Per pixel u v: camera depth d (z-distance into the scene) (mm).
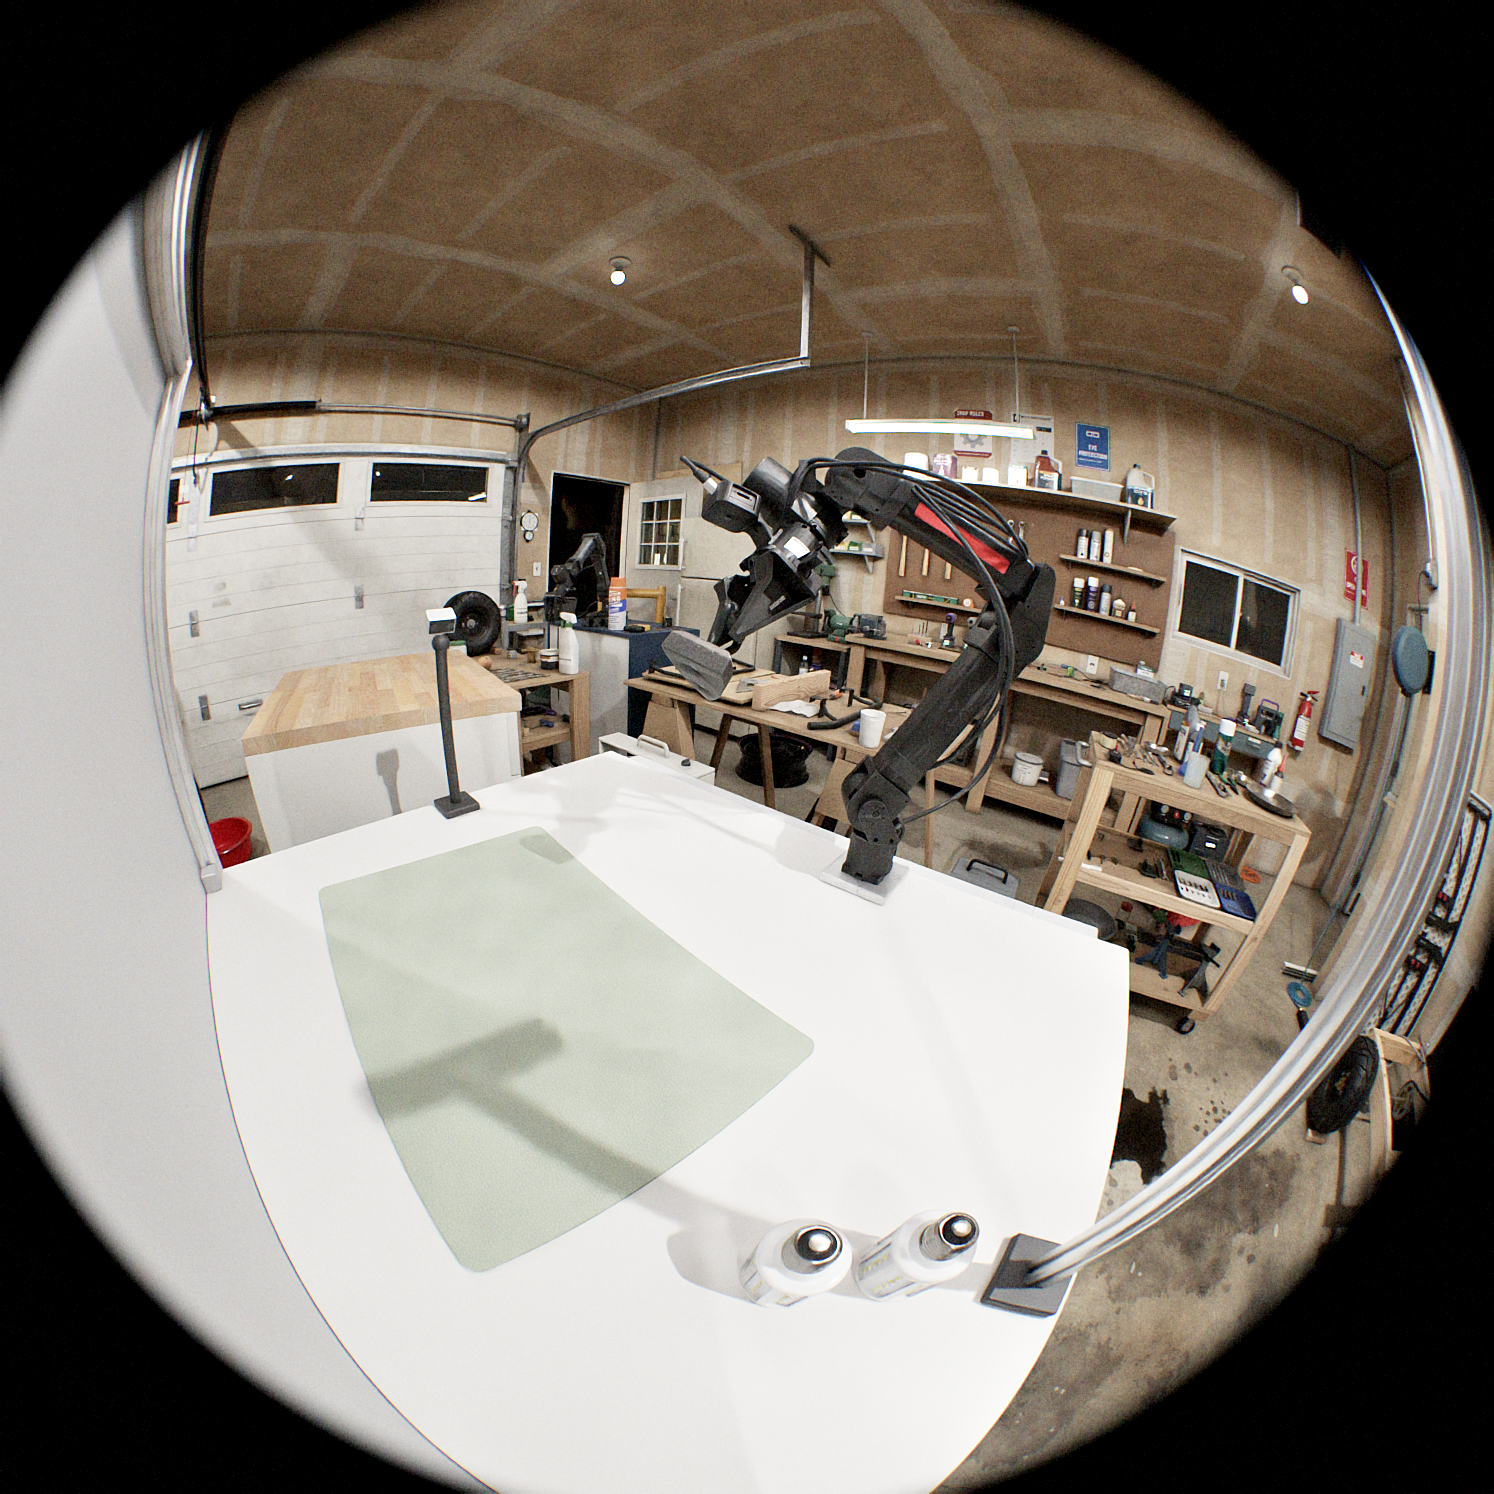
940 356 2591
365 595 2768
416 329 2189
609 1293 158
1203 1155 82
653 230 1525
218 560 1836
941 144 677
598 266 1840
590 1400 75
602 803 793
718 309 2397
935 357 2627
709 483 441
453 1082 292
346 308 1619
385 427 2475
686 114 705
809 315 1742
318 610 2515
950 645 2956
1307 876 1566
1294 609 1519
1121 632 2384
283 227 647
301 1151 181
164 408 213
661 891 585
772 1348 124
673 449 4281
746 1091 326
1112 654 2453
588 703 2204
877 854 589
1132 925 1417
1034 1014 387
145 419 176
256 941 362
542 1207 210
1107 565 2272
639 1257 187
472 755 1039
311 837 822
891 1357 105
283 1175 153
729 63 422
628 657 2217
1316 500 1141
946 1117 292
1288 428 1113
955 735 535
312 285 1229
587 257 1734
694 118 730
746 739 3240
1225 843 1909
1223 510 1708
